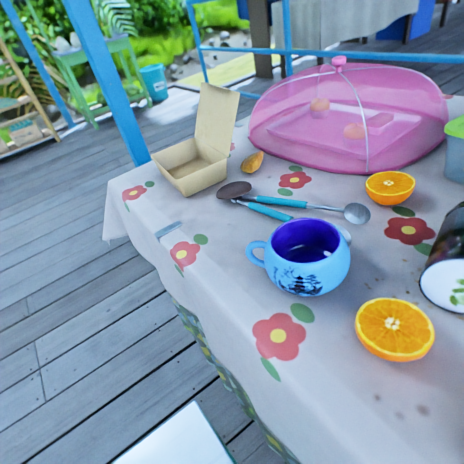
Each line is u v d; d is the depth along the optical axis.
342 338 0.351
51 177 2.945
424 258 0.411
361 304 0.379
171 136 3.121
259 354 0.368
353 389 0.309
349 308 0.378
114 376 1.246
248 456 0.952
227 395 1.105
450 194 0.495
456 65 3.027
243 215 0.562
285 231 0.436
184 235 0.553
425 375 0.306
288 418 0.378
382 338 0.308
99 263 1.815
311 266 0.357
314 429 0.324
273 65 4.221
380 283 0.396
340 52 2.184
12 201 2.711
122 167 2.787
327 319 0.373
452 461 0.254
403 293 0.379
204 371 1.188
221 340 0.485
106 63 1.315
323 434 0.309
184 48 7.337
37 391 1.266
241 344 0.409
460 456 0.255
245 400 0.887
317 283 0.365
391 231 0.460
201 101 0.706
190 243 0.533
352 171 0.586
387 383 0.308
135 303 1.520
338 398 0.306
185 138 3.013
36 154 3.551
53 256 1.963
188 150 0.763
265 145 0.759
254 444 0.973
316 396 0.311
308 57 4.363
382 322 0.321
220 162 0.634
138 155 1.579
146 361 1.268
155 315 1.441
